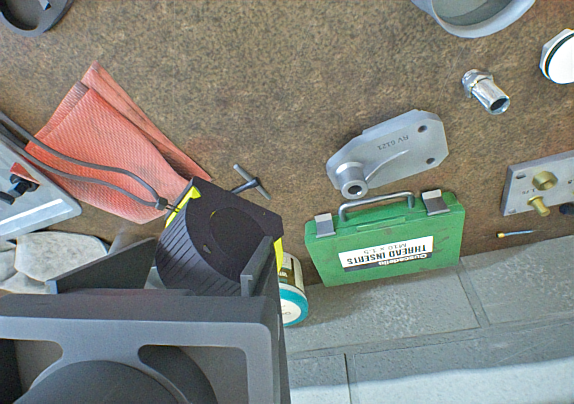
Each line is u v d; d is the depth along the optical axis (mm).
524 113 312
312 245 412
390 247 415
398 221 380
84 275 130
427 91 297
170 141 340
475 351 411
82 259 482
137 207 382
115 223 445
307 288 571
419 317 467
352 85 294
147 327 85
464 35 206
